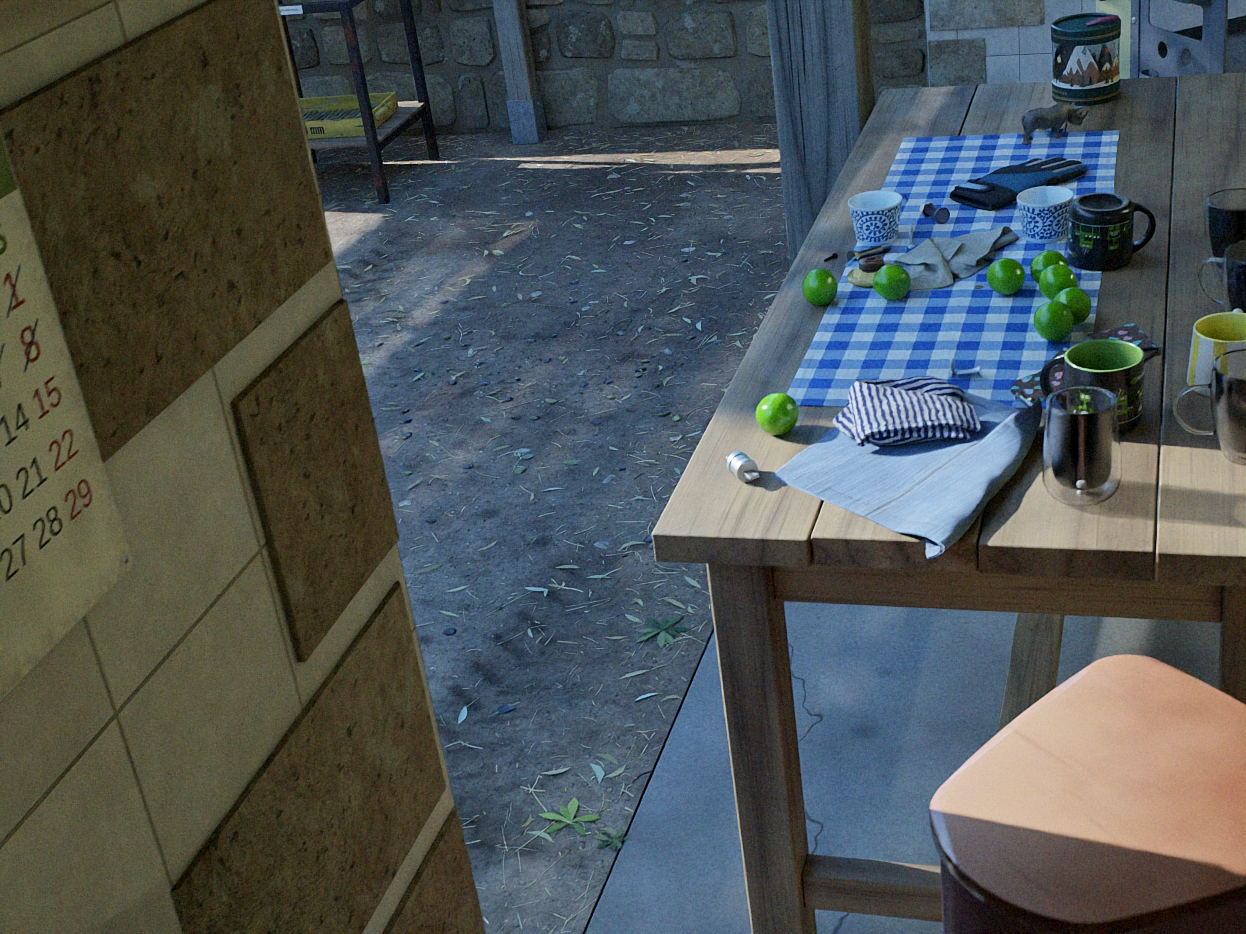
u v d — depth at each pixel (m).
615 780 2.893
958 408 2.107
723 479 2.094
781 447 2.148
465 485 3.912
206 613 1.183
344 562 1.365
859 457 2.087
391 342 4.714
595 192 5.616
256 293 1.223
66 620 1.020
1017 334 2.346
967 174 2.937
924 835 2.671
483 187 5.808
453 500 3.855
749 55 5.950
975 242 2.624
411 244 5.400
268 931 1.262
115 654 1.082
